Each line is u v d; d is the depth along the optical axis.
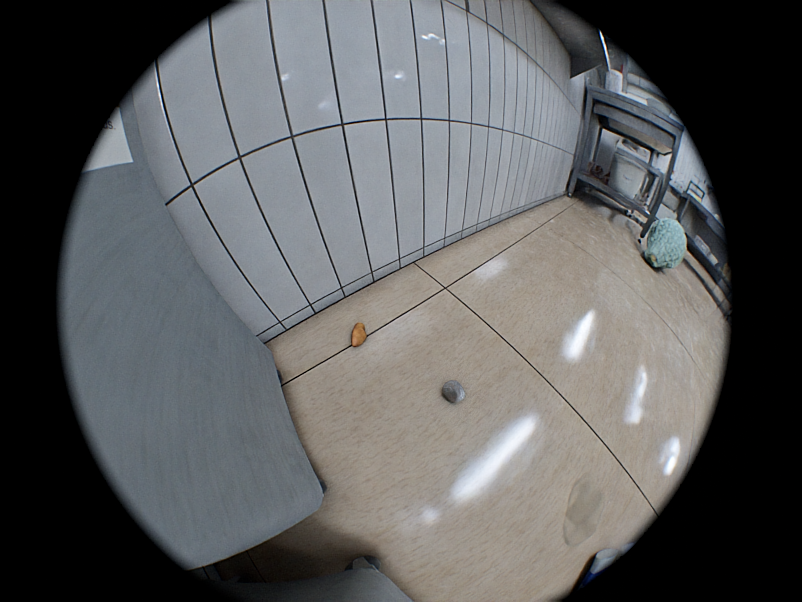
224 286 0.242
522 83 0.245
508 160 0.436
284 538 0.116
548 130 0.432
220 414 0.085
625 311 0.301
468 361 0.304
